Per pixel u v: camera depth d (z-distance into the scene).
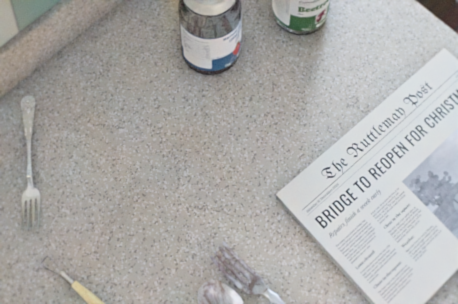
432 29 0.994
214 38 0.898
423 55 0.974
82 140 0.913
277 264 0.839
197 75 0.957
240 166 0.896
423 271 0.824
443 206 0.861
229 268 0.832
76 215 0.866
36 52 0.942
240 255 0.844
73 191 0.881
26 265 0.837
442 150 0.896
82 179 0.888
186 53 0.940
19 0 0.878
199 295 0.811
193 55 0.931
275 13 0.981
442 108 0.925
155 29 0.992
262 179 0.888
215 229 0.859
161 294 0.822
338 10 1.008
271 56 0.971
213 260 0.831
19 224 0.860
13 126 0.922
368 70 0.962
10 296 0.819
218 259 0.842
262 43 0.981
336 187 0.873
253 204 0.873
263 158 0.902
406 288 0.815
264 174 0.891
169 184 0.885
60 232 0.856
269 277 0.832
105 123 0.924
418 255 0.833
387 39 0.985
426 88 0.938
